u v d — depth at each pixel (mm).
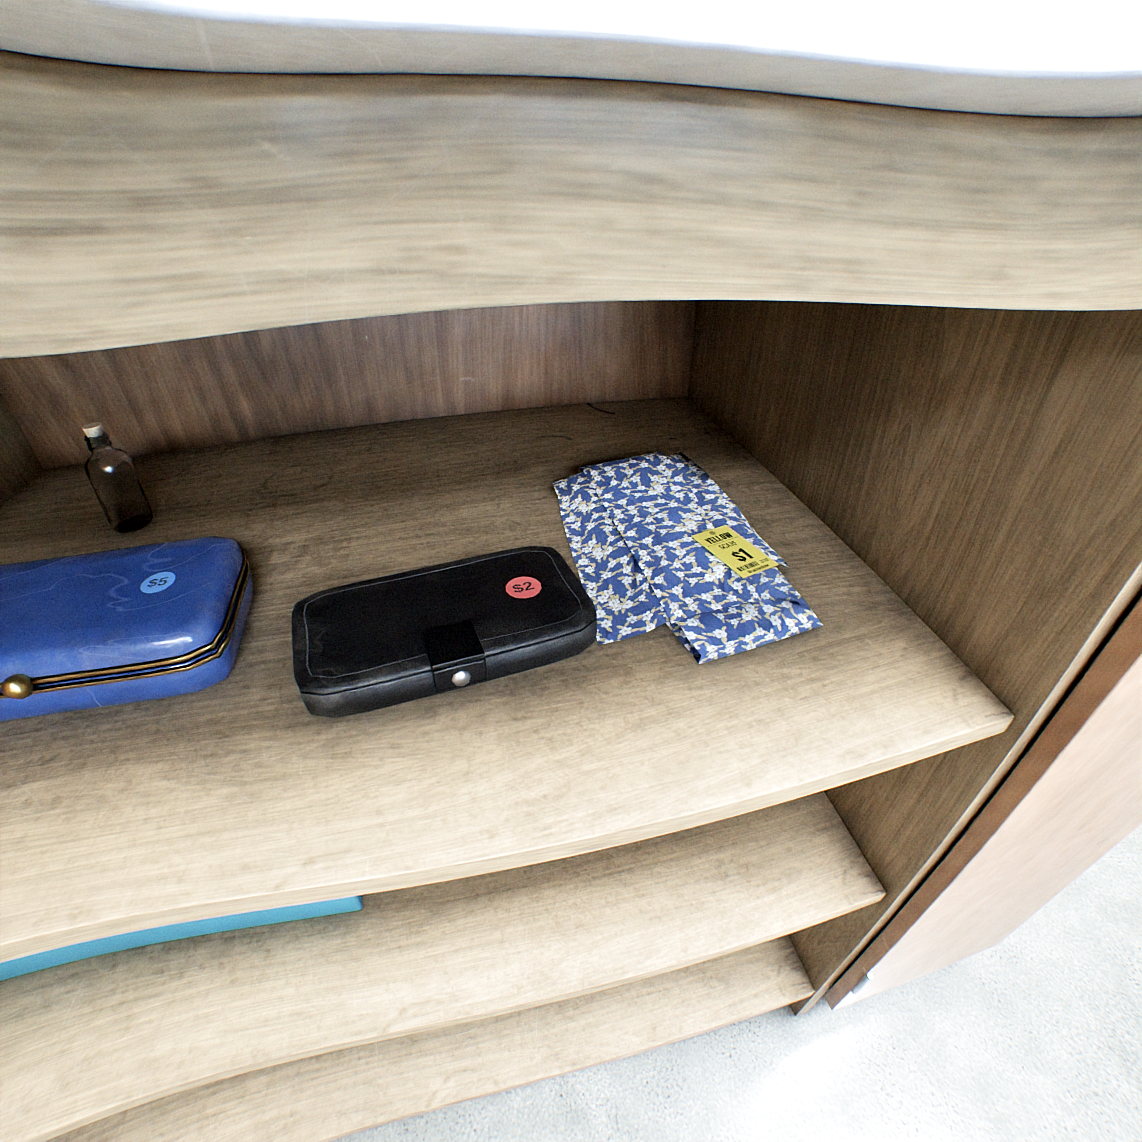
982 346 336
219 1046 391
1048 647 320
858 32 87
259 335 617
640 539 477
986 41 92
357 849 280
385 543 500
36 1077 379
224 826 285
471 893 497
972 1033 663
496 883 506
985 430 346
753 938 464
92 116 100
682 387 782
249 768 315
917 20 88
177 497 568
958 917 509
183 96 101
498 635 369
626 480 548
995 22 91
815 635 411
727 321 650
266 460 633
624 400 774
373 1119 529
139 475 610
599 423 708
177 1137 519
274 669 379
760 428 621
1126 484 267
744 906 487
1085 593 294
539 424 704
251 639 401
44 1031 397
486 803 305
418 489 575
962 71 94
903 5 86
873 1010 686
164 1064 382
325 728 341
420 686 351
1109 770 376
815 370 511
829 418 504
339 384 673
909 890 473
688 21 81
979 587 368
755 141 130
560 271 139
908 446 416
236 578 399
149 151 104
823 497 531
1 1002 412
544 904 491
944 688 368
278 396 661
